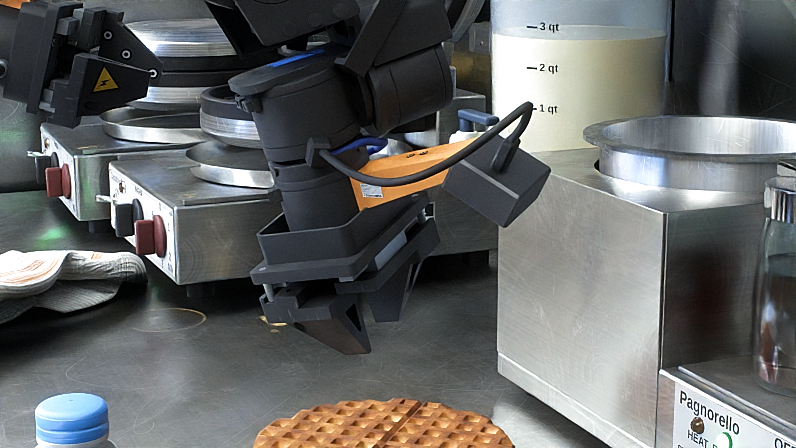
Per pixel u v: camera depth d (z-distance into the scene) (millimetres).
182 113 1885
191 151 1524
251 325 1276
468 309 1324
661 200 901
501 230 1076
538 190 766
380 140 821
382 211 815
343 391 1102
